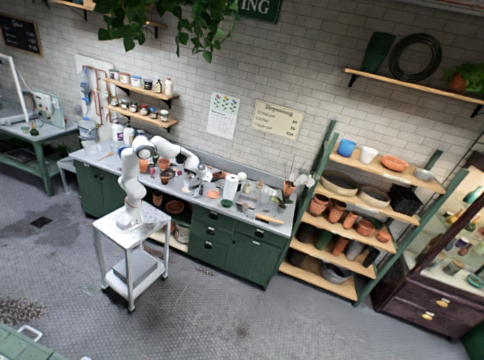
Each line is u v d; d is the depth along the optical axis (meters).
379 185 2.310
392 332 2.369
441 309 2.241
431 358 2.222
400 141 2.079
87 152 2.471
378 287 2.629
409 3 1.666
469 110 1.835
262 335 2.090
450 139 1.960
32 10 2.590
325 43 1.920
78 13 2.445
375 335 2.305
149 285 2.090
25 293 1.991
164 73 2.458
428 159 2.077
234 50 2.152
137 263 2.101
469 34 1.645
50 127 2.881
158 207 2.553
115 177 2.351
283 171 2.554
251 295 2.402
